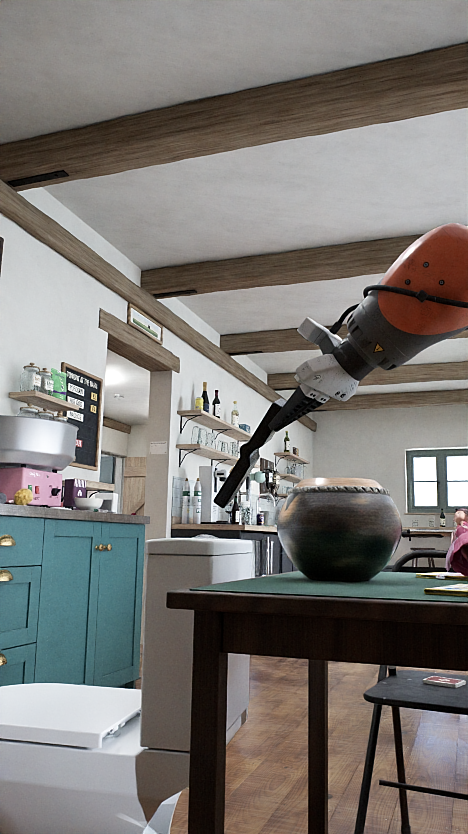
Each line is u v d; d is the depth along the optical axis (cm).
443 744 263.2
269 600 86.1
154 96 294.8
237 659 134.1
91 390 413.3
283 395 853.5
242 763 237.3
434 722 295.6
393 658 83.5
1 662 231.3
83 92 292.7
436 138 321.4
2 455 274.7
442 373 719.1
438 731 281.4
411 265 82.0
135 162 316.5
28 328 357.5
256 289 522.8
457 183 361.6
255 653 89.5
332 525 112.4
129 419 954.3
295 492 120.4
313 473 991.9
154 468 521.9
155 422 529.0
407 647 83.2
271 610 85.8
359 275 448.0
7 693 143.2
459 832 182.4
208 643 90.9
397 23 249.6
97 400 419.6
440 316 81.8
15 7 244.9
